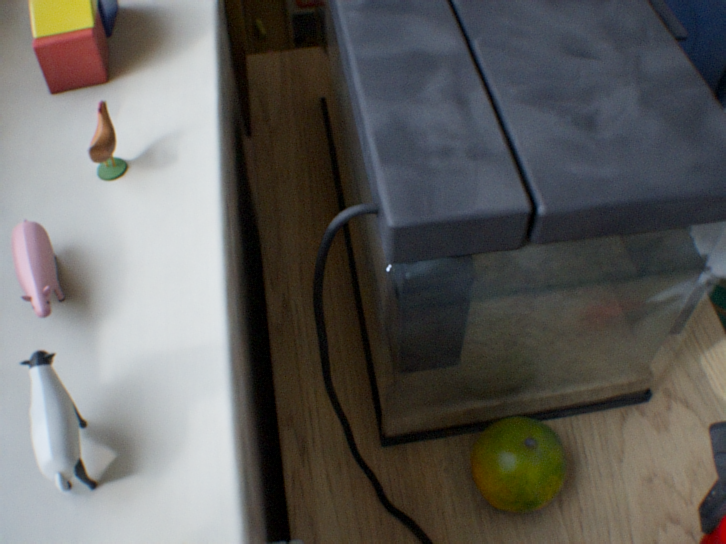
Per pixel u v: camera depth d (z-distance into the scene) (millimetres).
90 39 430
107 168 410
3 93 458
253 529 313
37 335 348
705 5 1380
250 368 714
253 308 865
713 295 881
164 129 433
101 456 312
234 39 982
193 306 358
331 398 582
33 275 335
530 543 593
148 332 349
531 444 579
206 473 308
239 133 1003
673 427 652
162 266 372
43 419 283
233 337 353
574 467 632
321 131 880
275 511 760
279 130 881
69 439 282
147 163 416
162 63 471
